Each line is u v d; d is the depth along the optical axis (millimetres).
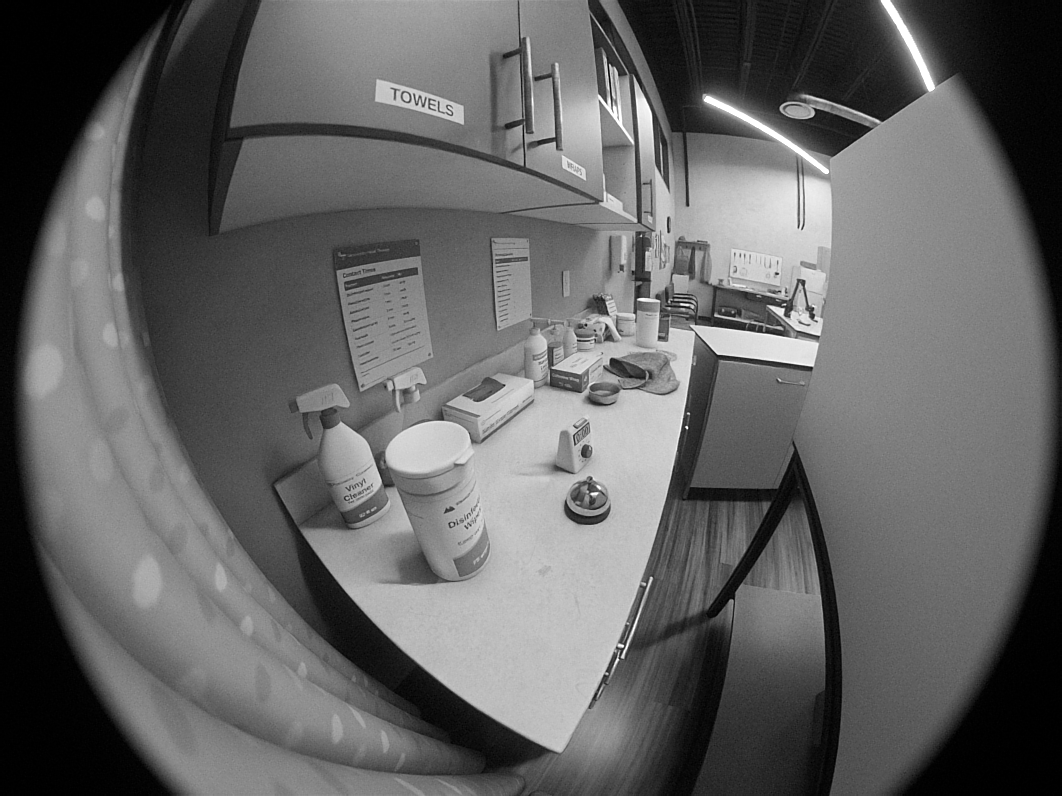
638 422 759
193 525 123
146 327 140
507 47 262
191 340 245
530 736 198
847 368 392
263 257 330
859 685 106
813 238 4053
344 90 136
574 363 980
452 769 257
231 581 146
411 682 788
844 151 264
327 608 514
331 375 506
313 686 135
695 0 1407
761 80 2794
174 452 148
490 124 296
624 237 1770
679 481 1827
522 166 378
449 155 292
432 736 381
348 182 295
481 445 700
